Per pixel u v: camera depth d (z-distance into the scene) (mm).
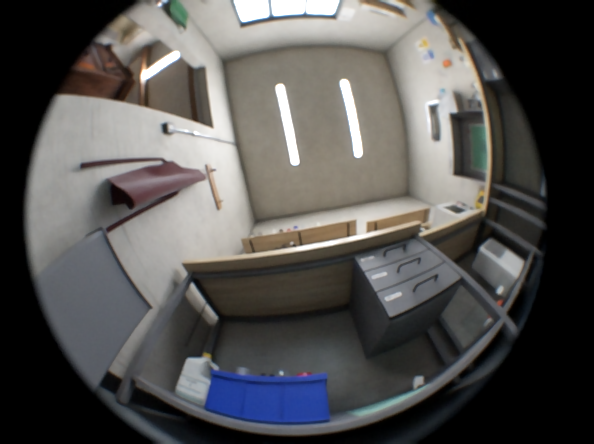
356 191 2764
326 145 2471
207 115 1504
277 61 1859
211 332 866
